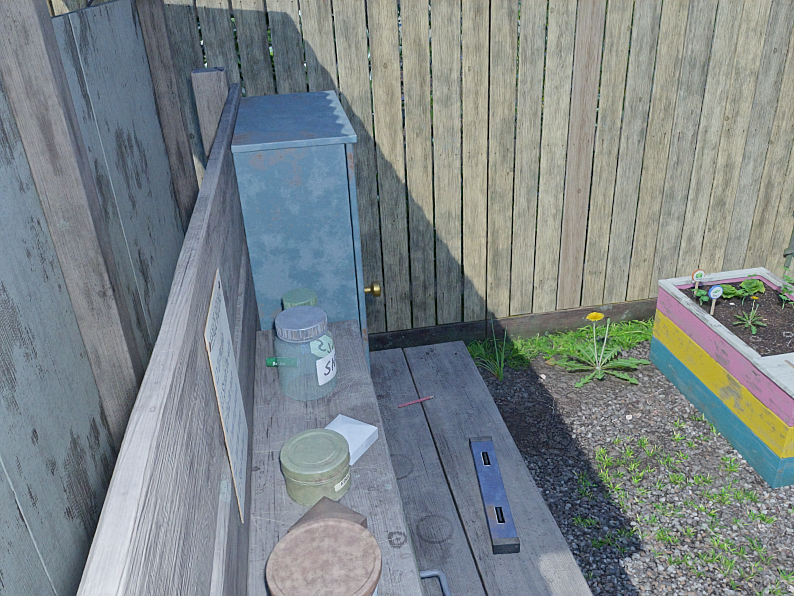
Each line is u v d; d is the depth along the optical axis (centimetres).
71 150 102.6
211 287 66.3
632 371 313.1
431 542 125.1
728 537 221.7
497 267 318.5
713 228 330.8
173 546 38.6
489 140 290.4
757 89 302.0
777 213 334.6
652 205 318.6
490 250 313.8
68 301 112.8
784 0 285.8
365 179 287.4
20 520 86.2
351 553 58.5
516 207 306.3
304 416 88.2
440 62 271.4
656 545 221.8
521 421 283.5
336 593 54.9
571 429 277.3
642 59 286.1
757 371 242.6
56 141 101.6
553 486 248.6
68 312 112.1
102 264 111.4
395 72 269.9
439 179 293.6
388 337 324.6
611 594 206.7
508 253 316.2
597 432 273.9
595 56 281.7
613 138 299.6
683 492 242.1
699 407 282.8
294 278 117.1
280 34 255.7
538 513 130.2
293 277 117.0
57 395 103.2
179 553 39.9
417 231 302.5
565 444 269.2
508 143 291.9
